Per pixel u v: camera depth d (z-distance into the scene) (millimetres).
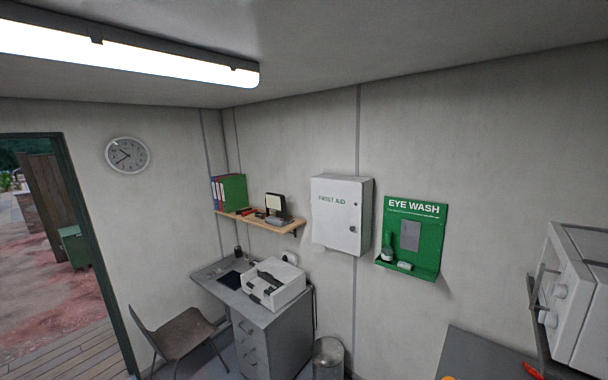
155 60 592
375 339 1651
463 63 961
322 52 753
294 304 1730
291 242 1971
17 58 688
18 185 11614
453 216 1151
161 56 599
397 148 1241
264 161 1939
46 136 1368
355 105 1330
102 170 1562
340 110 1395
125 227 1709
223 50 697
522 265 1027
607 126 791
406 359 1527
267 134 1839
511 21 587
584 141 830
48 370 2074
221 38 611
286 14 503
